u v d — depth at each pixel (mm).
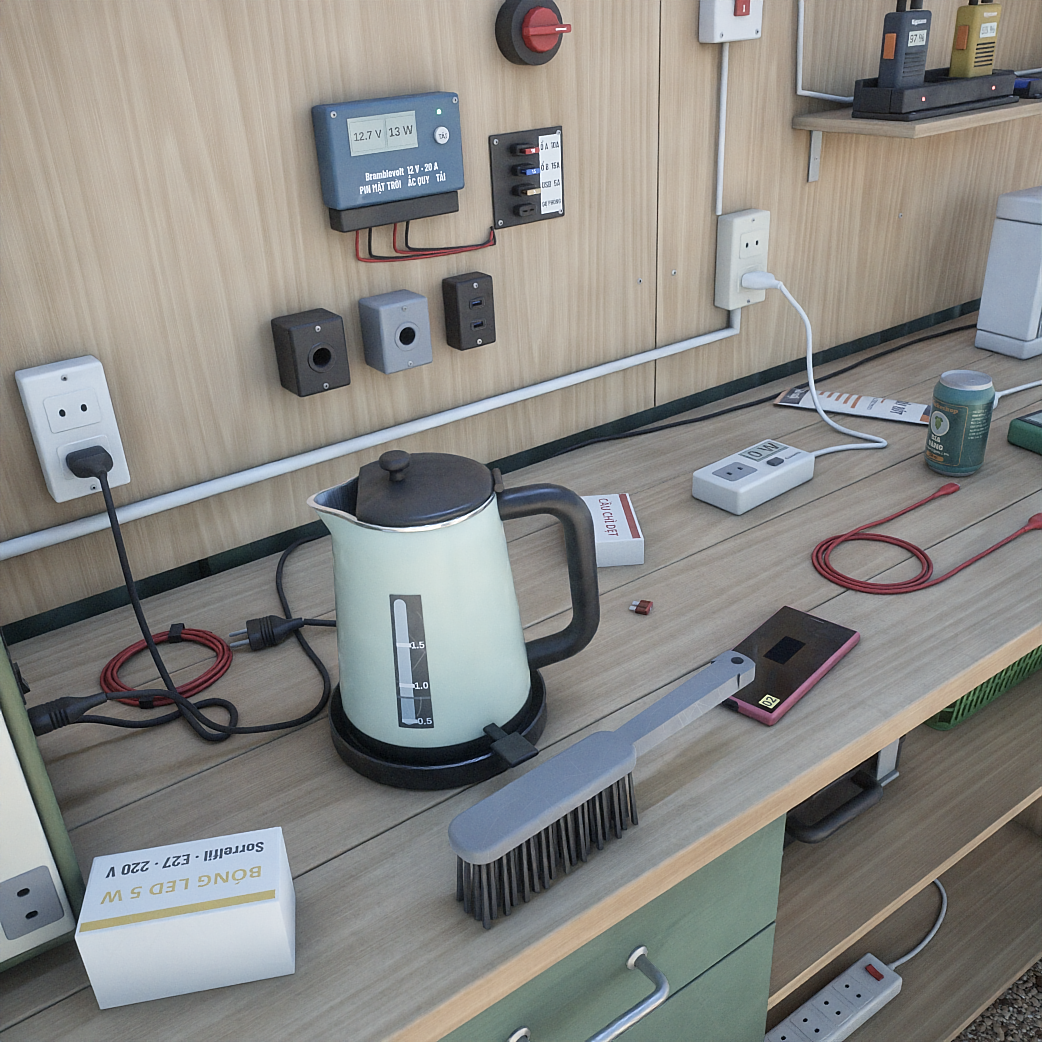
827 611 1021
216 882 657
